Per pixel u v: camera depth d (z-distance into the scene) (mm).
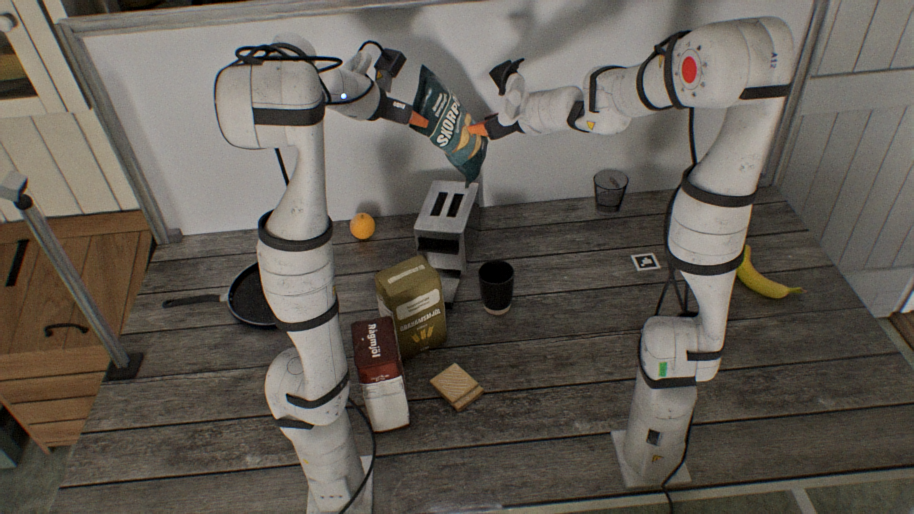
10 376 1919
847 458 1141
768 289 1413
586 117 1031
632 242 1593
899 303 2381
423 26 1404
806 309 1400
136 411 1309
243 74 688
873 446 1155
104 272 1957
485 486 1144
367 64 1141
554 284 1502
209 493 1166
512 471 1162
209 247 1679
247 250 1660
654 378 947
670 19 1434
